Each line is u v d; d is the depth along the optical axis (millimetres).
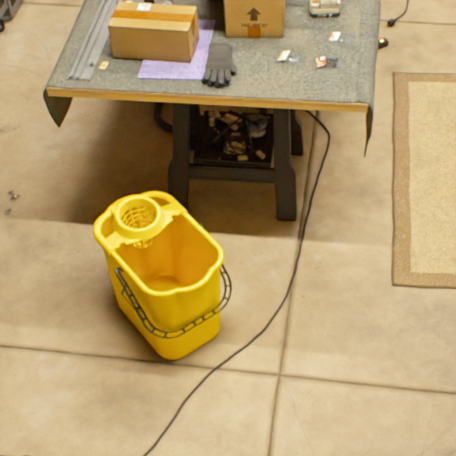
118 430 3071
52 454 3017
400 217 3725
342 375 3189
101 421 3099
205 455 2988
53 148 4151
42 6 5033
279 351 3276
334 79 3107
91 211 3842
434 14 4797
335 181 3906
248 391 3159
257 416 3085
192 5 3487
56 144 4170
